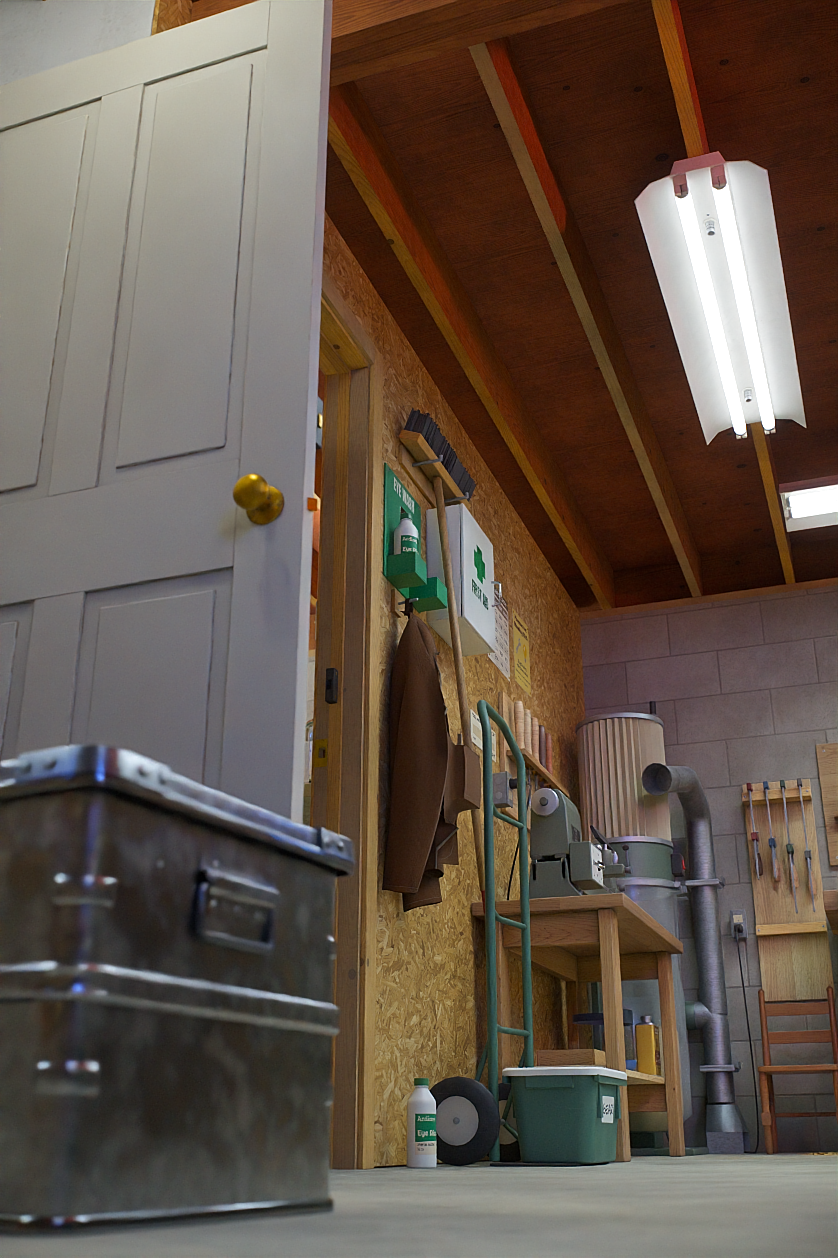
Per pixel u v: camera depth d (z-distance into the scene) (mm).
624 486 5098
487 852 3161
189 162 2174
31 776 977
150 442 1966
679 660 5466
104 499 1952
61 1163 869
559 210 3361
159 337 2043
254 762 1686
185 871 1044
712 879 4902
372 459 3288
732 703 5314
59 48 2541
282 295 1978
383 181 3256
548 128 3282
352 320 3278
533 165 3087
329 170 3426
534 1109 2911
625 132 3294
